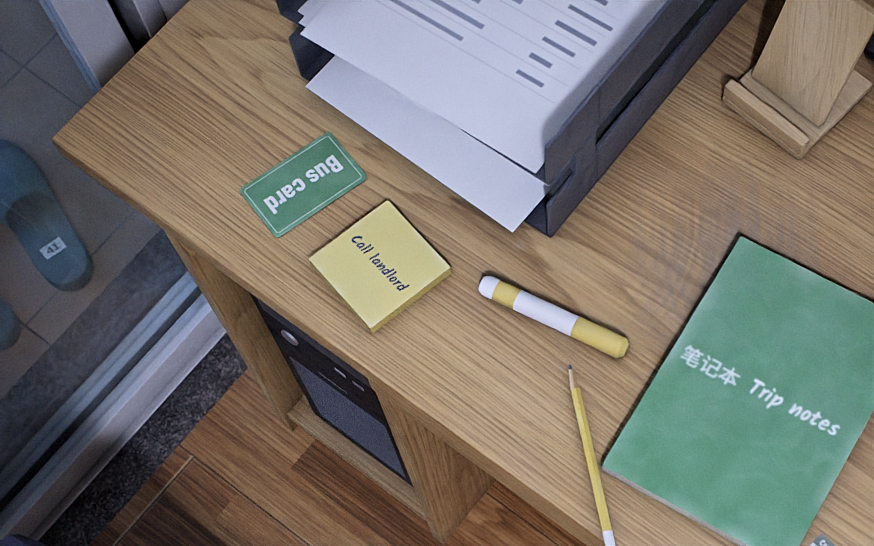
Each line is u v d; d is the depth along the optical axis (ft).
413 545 5.606
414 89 3.114
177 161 3.383
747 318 3.183
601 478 3.106
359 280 3.235
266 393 5.381
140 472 5.724
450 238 3.304
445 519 5.376
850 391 3.122
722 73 3.440
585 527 3.072
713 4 3.312
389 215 3.289
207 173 3.371
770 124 3.322
